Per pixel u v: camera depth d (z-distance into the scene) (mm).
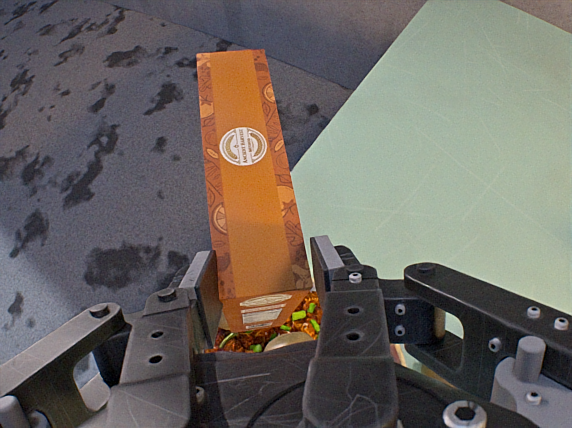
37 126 1704
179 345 64
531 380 55
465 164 481
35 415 61
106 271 1306
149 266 1310
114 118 1684
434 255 420
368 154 494
